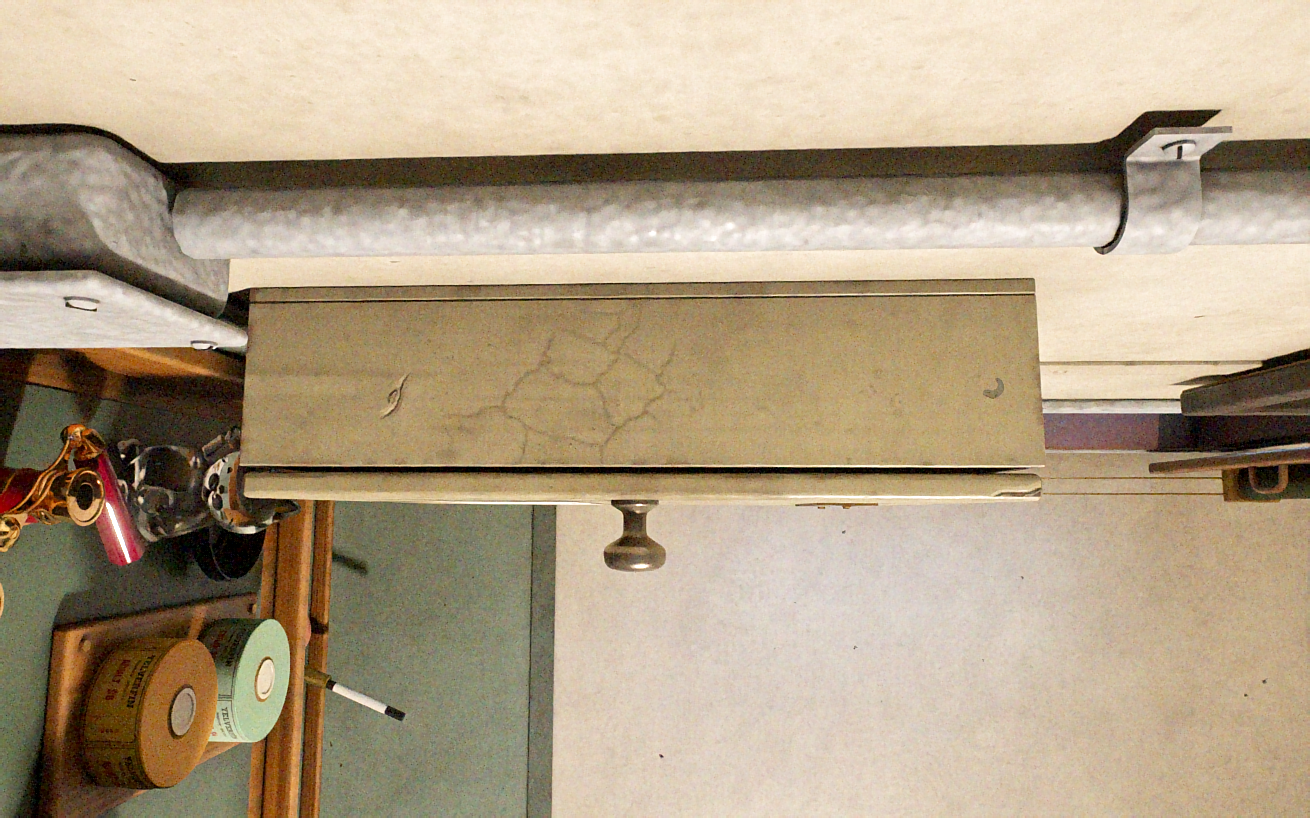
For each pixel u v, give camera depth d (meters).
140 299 0.212
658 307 0.344
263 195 0.225
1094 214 0.210
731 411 0.337
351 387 0.348
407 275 0.338
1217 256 0.307
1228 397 0.547
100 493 0.386
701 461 0.335
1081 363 0.520
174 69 0.181
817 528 1.238
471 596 1.257
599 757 1.216
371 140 0.215
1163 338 0.451
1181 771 1.165
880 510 1.235
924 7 0.157
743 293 0.343
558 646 1.240
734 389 0.338
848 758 1.195
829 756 1.196
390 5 0.157
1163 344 0.467
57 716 0.424
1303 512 1.198
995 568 1.215
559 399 0.342
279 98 0.193
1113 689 1.184
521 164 0.229
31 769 0.418
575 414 0.341
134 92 0.191
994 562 1.216
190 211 0.224
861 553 1.229
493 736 1.229
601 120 0.203
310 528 0.672
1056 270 0.326
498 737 1.228
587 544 1.256
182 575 0.542
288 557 0.663
